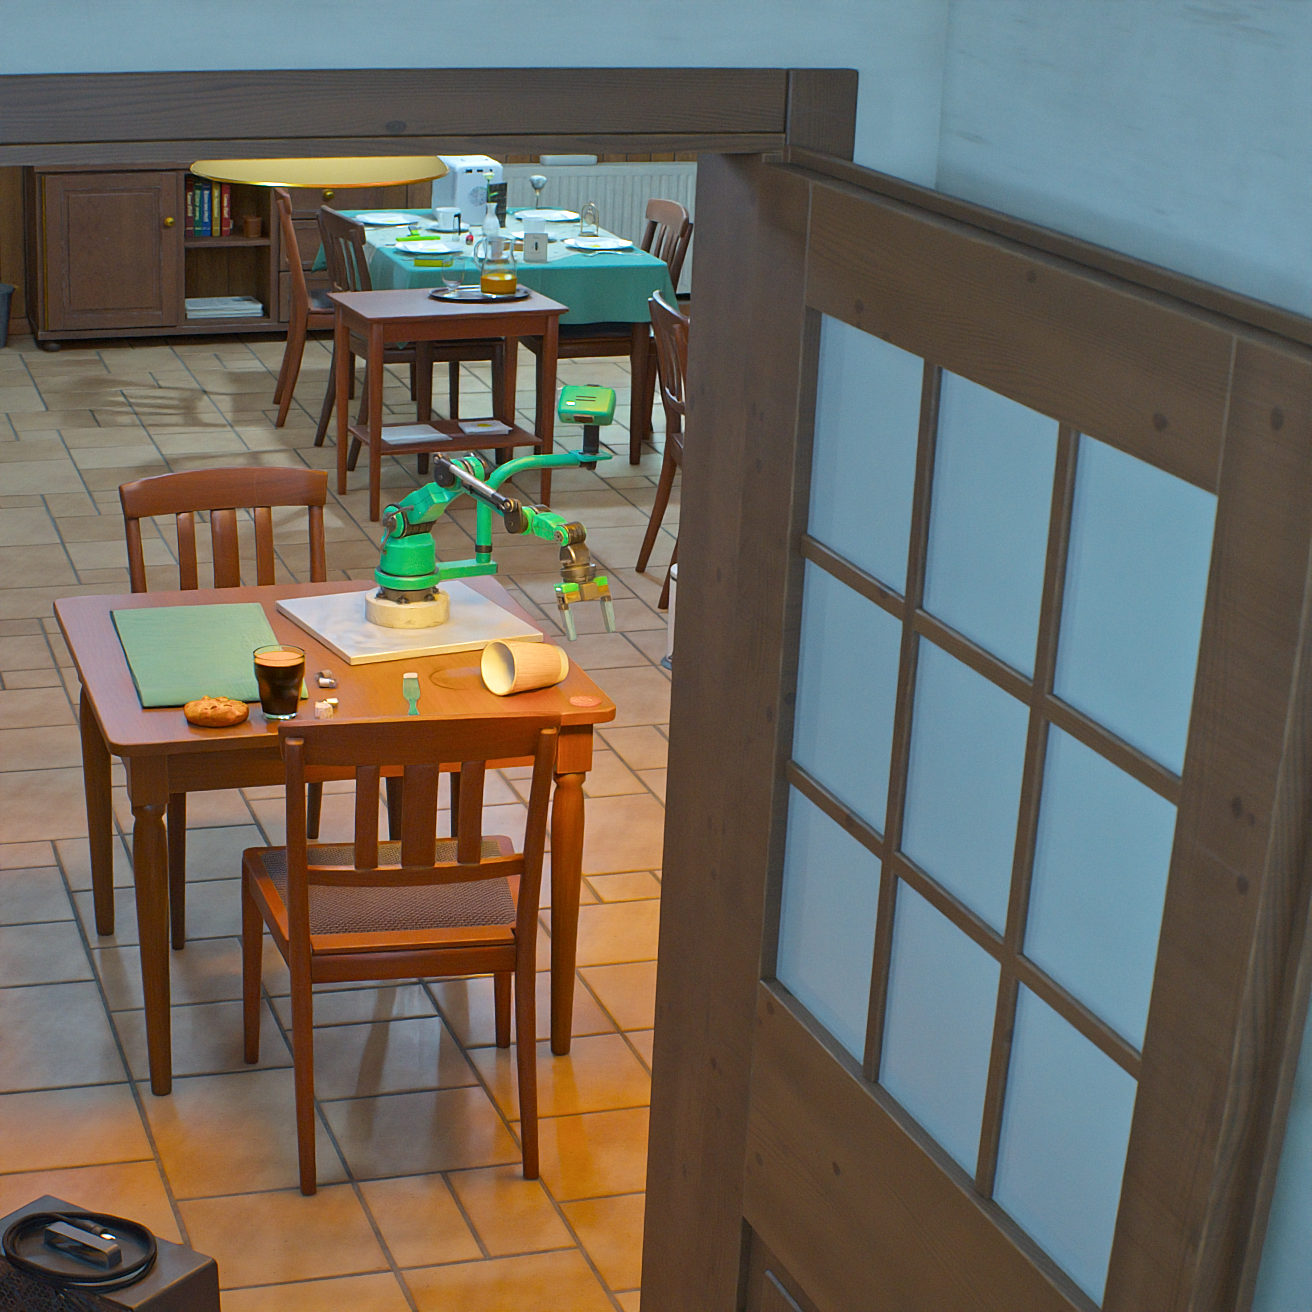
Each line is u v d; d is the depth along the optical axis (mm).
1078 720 1900
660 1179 2884
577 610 7069
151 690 4276
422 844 3951
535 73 2254
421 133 2245
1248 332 1646
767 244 2312
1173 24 1986
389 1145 4270
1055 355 1857
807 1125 2418
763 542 2386
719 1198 2653
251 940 4417
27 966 4856
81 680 4412
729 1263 2644
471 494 4435
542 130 2275
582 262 8287
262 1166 4185
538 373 8441
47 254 9780
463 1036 4659
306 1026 4047
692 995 2727
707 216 2493
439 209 8781
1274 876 1670
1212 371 1669
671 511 8051
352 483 8246
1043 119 2205
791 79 2325
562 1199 4125
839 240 2173
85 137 2160
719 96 2311
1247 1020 1709
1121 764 1847
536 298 7915
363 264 8137
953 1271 2151
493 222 8682
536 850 4006
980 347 1961
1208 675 1708
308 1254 3934
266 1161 4201
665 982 2809
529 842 4000
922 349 2051
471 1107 4406
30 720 6117
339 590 4898
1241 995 1703
